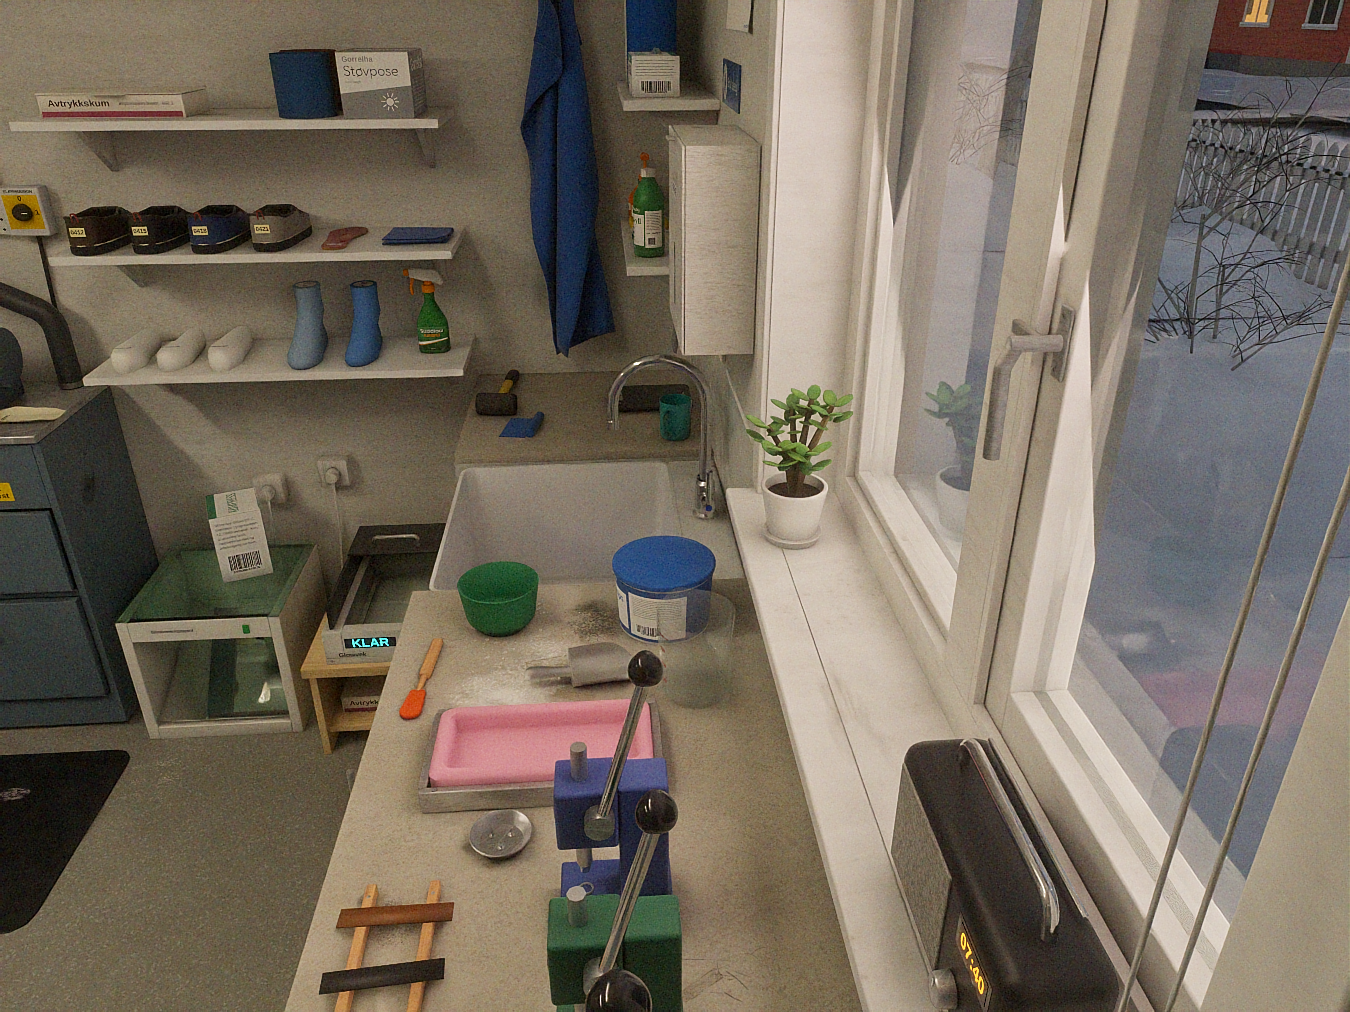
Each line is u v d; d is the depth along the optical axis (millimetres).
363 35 2435
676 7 2244
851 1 1324
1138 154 759
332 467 2893
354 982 1060
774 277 1485
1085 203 796
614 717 1435
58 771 2635
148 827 2460
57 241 2595
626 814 1065
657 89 2066
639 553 1684
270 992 2051
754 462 1669
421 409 2883
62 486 2501
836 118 1390
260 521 2706
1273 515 289
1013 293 908
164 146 2513
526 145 2532
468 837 1268
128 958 2124
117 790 2576
